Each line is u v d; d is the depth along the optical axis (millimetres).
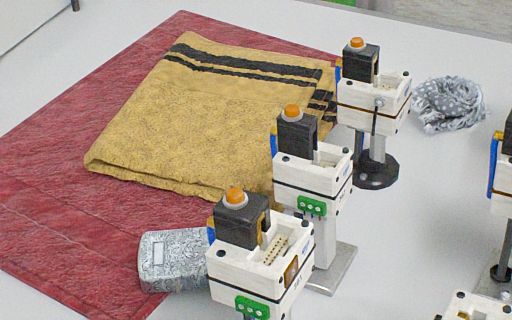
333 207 494
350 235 574
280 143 495
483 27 901
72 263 564
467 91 660
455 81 660
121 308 530
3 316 536
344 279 543
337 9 815
